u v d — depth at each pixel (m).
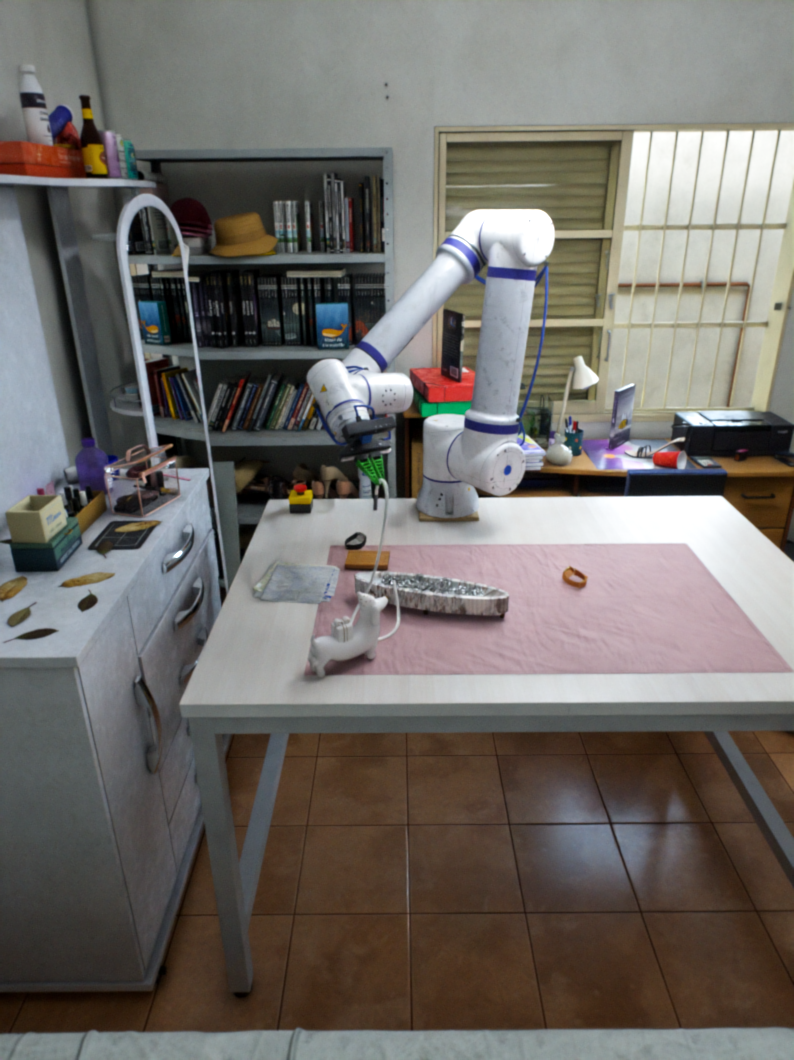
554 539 2.168
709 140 4.482
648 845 2.270
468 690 1.503
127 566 1.767
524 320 1.984
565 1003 1.826
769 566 1.996
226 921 1.735
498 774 2.557
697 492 2.811
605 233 3.002
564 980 1.880
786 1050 1.243
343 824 2.358
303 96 2.799
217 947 1.972
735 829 2.324
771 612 1.774
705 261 4.762
